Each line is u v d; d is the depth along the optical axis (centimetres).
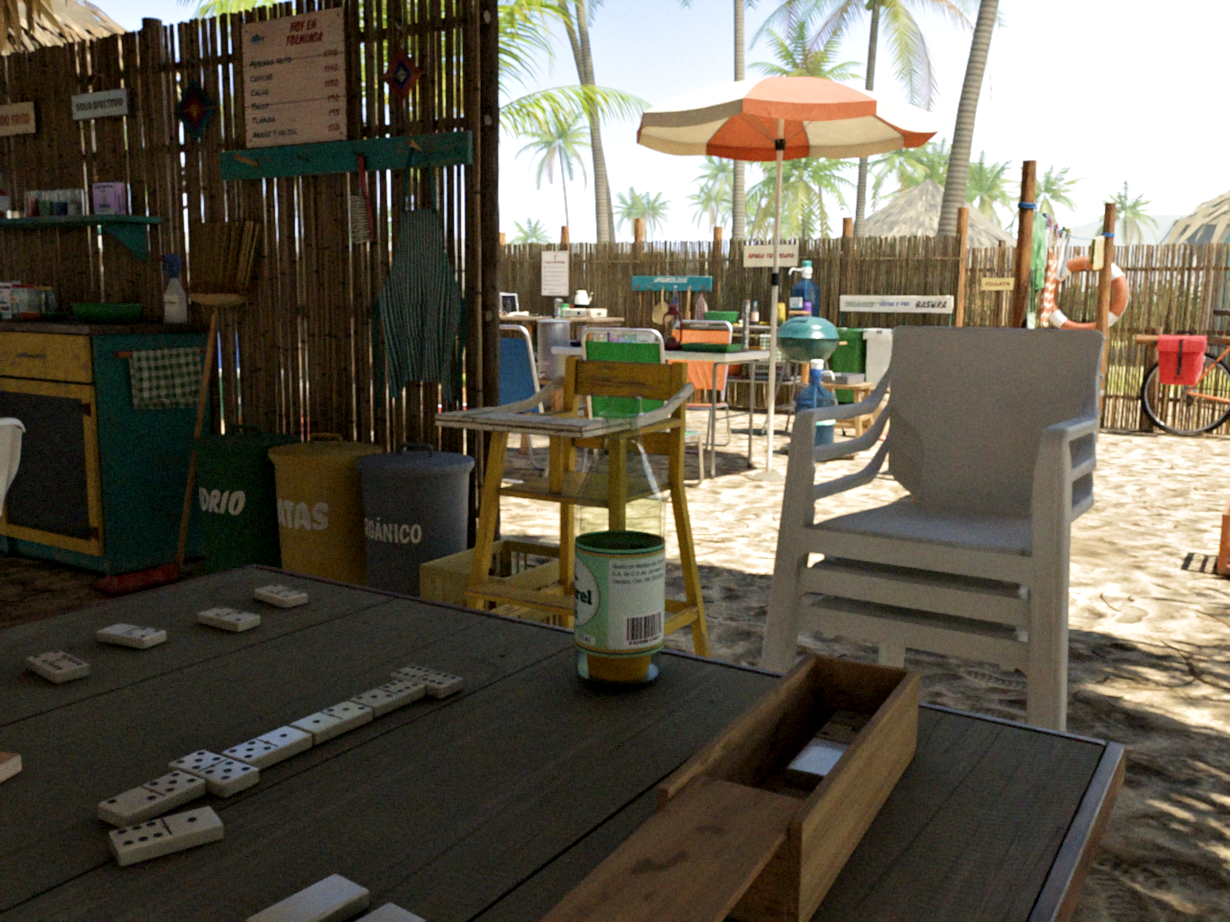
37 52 449.0
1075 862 52.8
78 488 387.8
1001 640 195.9
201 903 48.1
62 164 448.8
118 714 69.5
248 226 386.6
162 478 401.1
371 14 351.3
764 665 217.6
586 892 40.4
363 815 56.4
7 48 643.3
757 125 656.1
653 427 259.7
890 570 208.8
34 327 387.0
